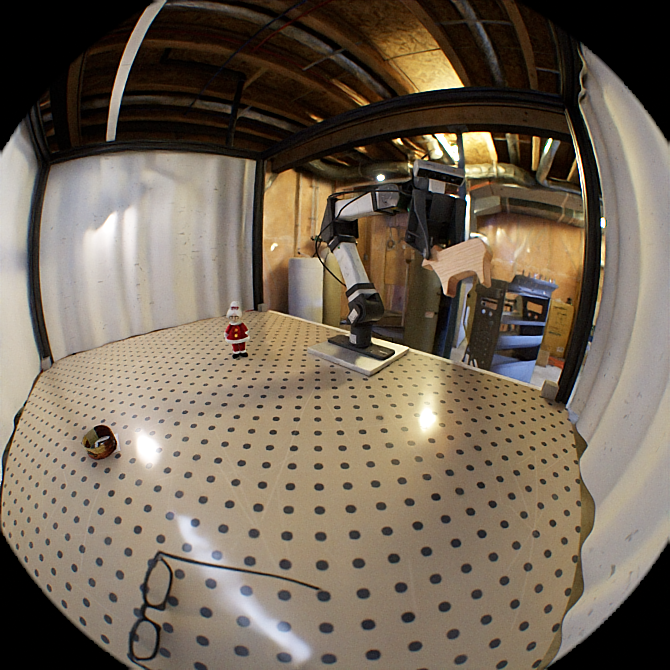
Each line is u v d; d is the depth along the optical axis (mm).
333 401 464
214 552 163
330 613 117
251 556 169
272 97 1267
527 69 346
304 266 2643
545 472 245
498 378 555
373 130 1525
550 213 2259
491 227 3328
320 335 845
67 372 426
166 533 164
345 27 498
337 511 237
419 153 2220
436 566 158
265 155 890
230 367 579
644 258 115
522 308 1869
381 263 4816
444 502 239
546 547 131
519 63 392
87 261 529
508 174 1734
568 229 2382
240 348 634
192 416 379
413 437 364
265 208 2584
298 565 167
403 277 4700
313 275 2710
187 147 645
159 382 473
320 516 229
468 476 274
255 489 257
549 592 71
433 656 56
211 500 228
